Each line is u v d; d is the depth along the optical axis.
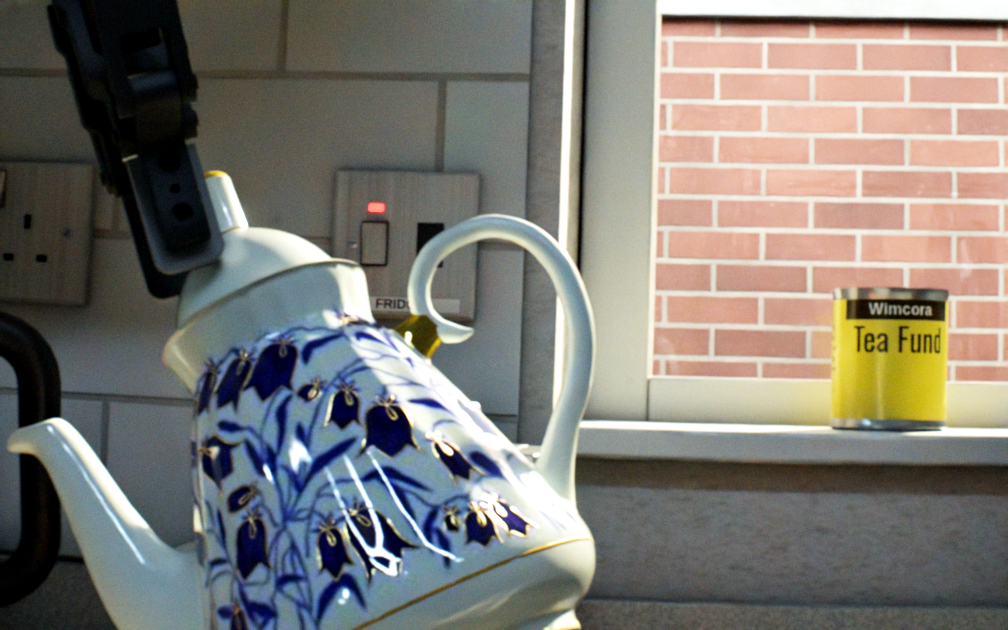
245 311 0.495
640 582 0.934
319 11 1.005
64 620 0.955
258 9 1.010
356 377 0.482
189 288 0.514
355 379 0.481
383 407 0.475
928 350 0.958
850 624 0.897
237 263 0.509
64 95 1.018
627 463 0.945
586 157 1.108
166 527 0.967
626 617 0.914
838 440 0.914
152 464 0.974
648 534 0.937
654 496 0.940
